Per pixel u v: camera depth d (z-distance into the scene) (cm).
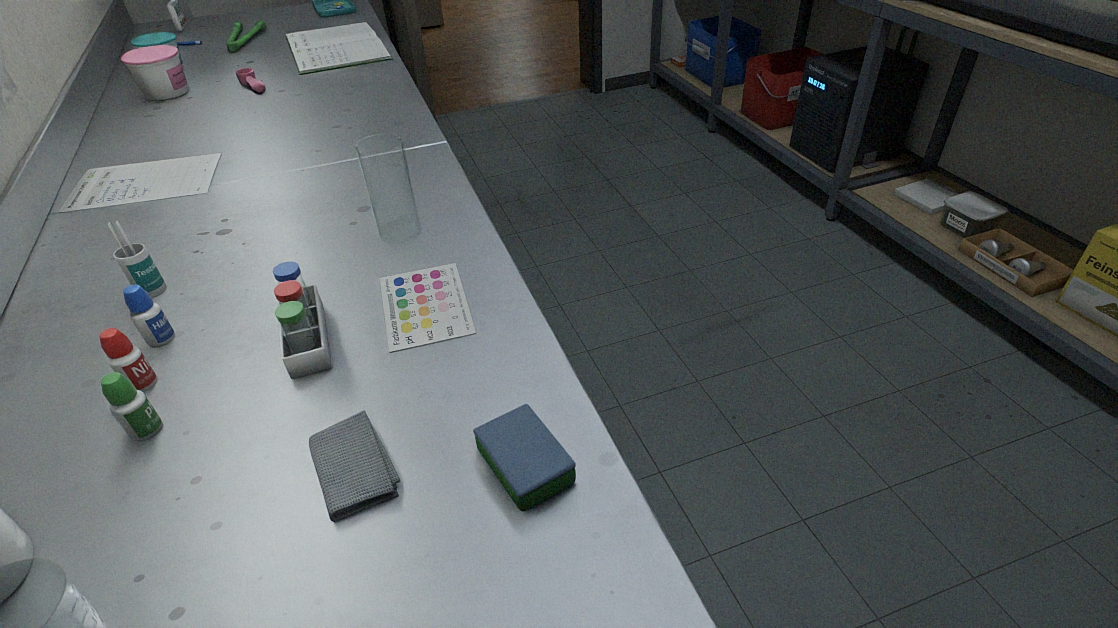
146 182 108.0
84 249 93.5
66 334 79.1
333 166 110.5
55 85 121.4
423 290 82.6
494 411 66.6
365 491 58.3
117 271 89.0
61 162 111.0
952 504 158.4
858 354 198.7
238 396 69.9
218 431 66.2
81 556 56.3
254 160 113.4
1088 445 170.1
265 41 164.5
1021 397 183.2
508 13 492.9
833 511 158.1
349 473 60.0
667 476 167.6
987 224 215.0
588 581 52.3
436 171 107.6
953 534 152.5
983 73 230.8
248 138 120.5
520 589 52.0
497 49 431.2
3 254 86.5
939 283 223.2
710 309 218.0
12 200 92.4
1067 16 163.2
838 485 163.6
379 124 123.1
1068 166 212.2
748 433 177.2
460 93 375.1
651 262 240.1
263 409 68.3
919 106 258.5
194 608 52.2
